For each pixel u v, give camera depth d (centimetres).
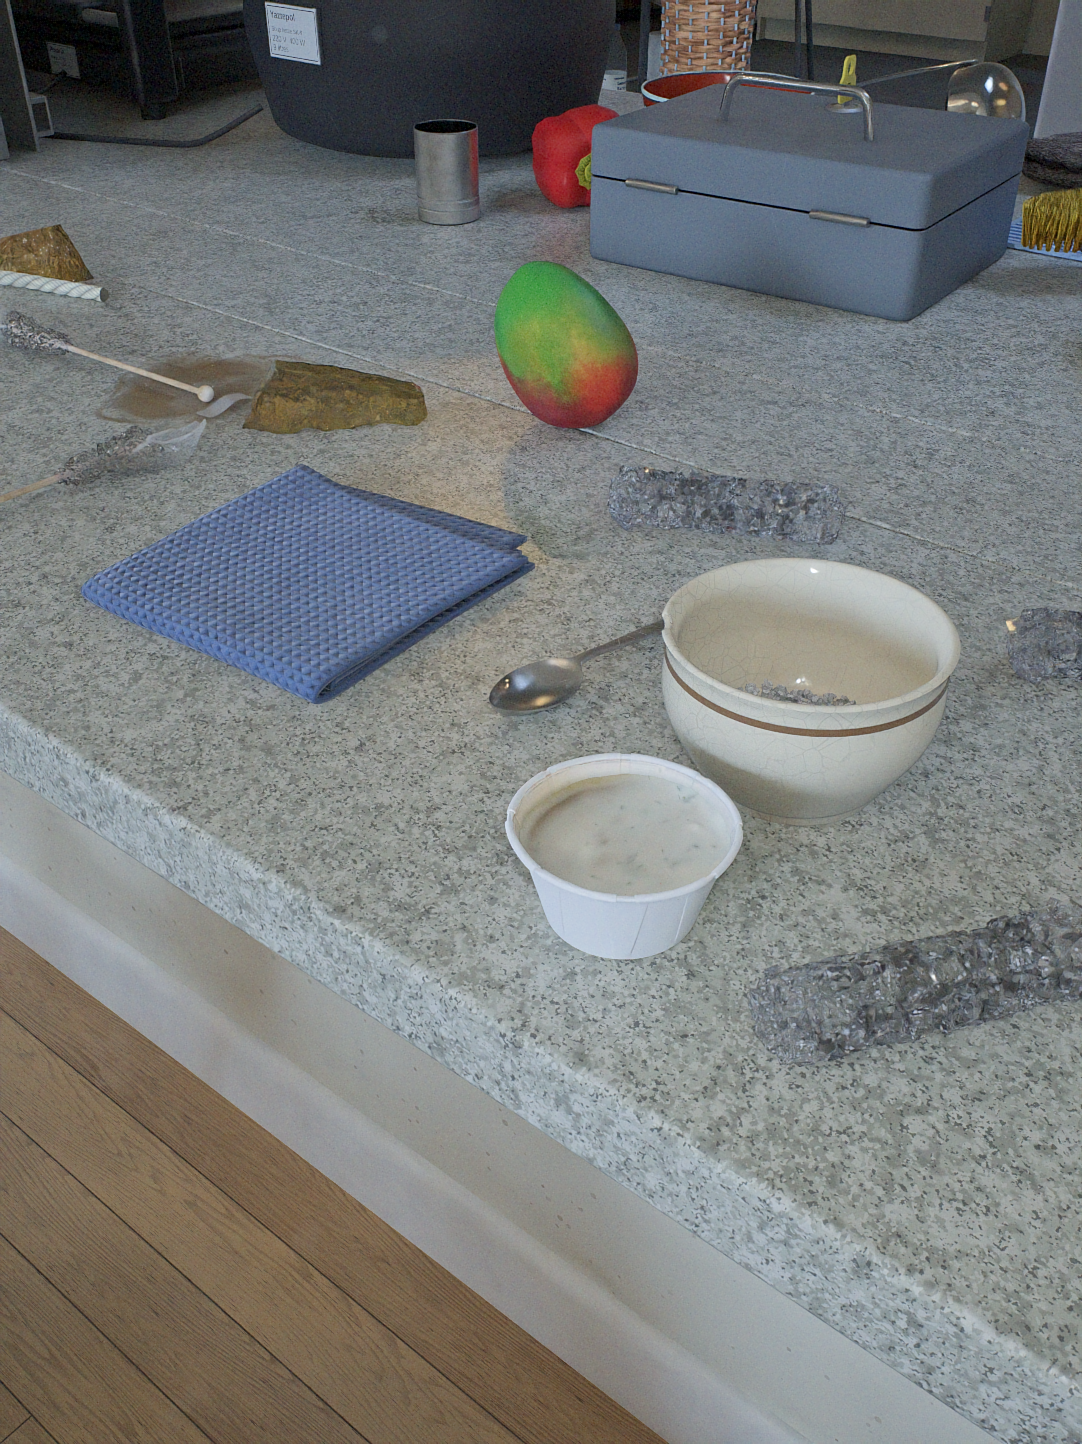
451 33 112.0
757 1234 36.8
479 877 45.8
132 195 115.5
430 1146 128.1
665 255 97.1
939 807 48.7
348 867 46.2
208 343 87.0
